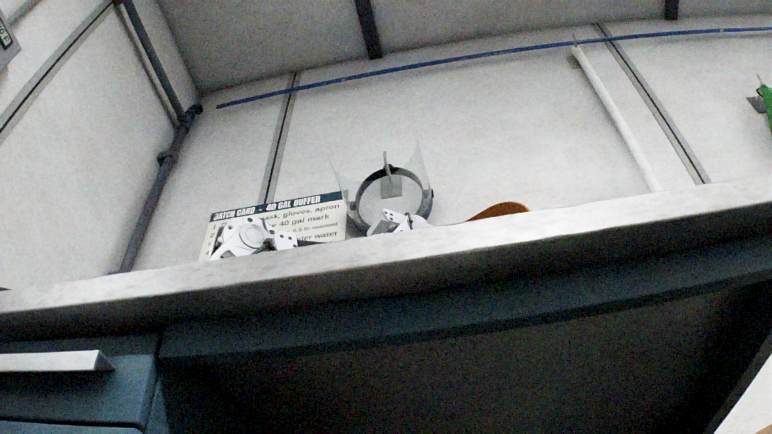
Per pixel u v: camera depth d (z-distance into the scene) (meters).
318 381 0.625
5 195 1.012
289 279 0.485
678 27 1.870
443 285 0.498
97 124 1.419
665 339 0.596
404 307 0.492
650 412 0.759
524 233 0.467
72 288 0.530
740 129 1.410
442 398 0.667
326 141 1.720
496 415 0.715
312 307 0.512
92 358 0.463
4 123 1.019
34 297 0.532
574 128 1.541
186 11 1.875
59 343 0.529
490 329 0.473
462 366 0.609
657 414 0.769
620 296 0.454
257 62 2.063
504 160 1.497
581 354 0.605
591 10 1.933
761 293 0.509
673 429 0.821
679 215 0.446
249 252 0.690
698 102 1.529
